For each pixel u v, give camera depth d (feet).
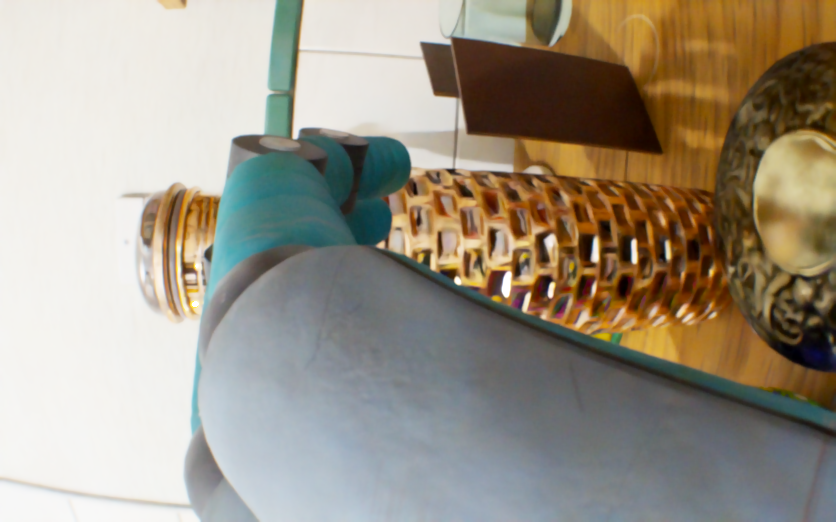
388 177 0.305
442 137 1.539
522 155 1.536
